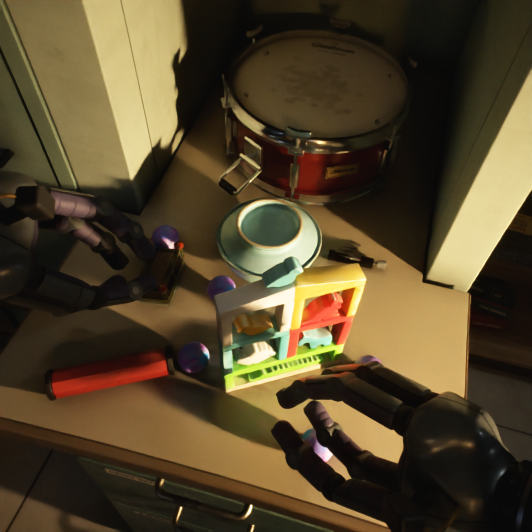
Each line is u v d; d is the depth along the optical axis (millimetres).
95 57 581
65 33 568
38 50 595
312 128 724
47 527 1242
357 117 743
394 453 576
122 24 612
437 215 754
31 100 652
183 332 652
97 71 595
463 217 622
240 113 744
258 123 718
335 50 841
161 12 701
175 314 667
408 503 348
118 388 605
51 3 545
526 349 1461
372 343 655
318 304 521
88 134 677
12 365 618
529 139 523
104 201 513
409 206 802
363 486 434
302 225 666
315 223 706
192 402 599
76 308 512
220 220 767
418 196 815
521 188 570
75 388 579
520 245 1192
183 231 751
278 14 1021
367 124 735
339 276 482
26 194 389
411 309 688
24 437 578
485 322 1463
